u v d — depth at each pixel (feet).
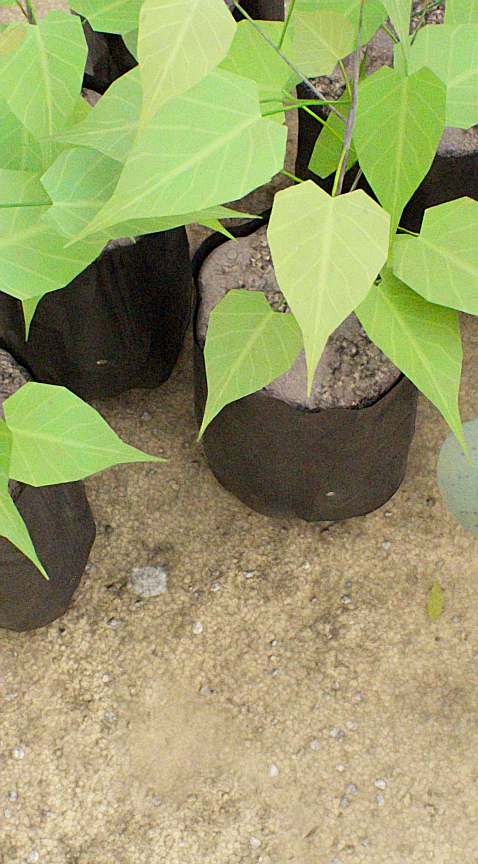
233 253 3.642
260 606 4.057
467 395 4.217
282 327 3.343
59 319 3.803
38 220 3.042
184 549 4.111
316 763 3.931
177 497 4.155
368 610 4.053
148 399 4.244
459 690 3.986
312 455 3.699
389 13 3.004
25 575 3.703
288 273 2.807
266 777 3.926
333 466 3.737
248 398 3.542
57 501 3.665
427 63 3.017
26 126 2.959
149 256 3.729
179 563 4.100
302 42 2.835
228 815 3.903
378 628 4.039
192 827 3.896
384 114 2.934
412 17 3.660
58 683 4.013
